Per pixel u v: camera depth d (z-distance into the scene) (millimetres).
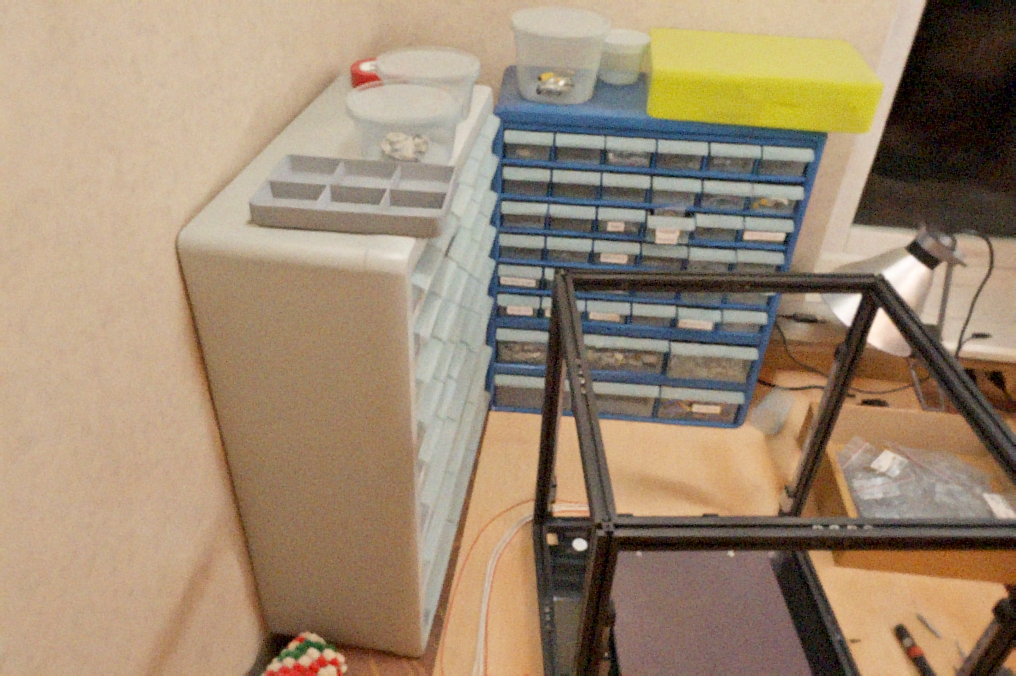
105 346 474
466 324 805
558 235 919
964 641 822
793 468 1018
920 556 869
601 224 917
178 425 574
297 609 771
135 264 497
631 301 967
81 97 428
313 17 756
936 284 1180
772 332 1077
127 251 486
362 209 572
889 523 488
